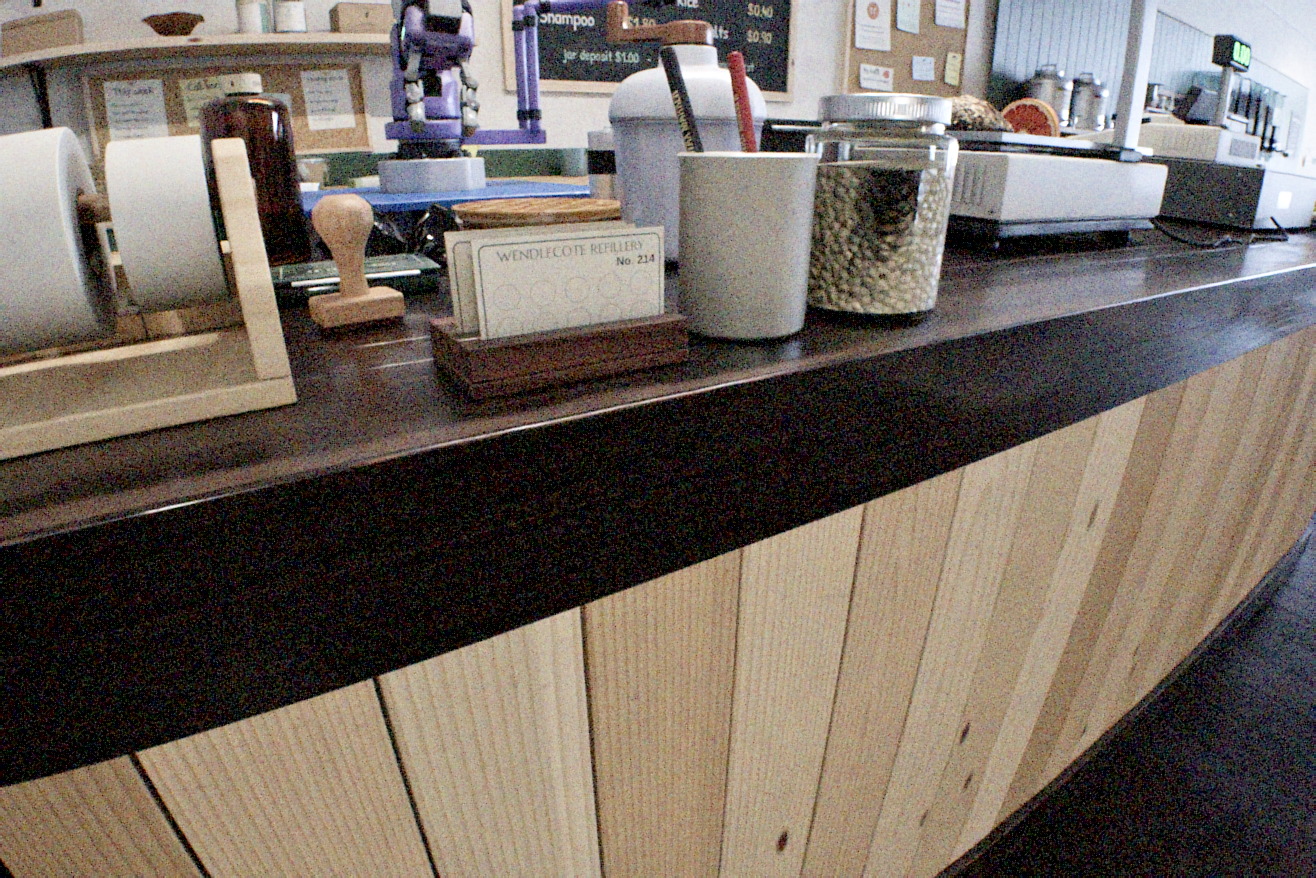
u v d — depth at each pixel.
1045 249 0.686
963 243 0.710
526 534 0.281
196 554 0.194
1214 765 1.079
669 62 0.332
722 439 0.292
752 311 0.334
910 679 0.554
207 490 0.194
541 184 1.083
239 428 0.238
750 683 0.432
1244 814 0.973
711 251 0.327
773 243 0.321
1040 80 3.211
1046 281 0.512
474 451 0.232
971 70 3.209
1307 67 5.823
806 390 0.309
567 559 0.297
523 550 0.283
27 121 1.495
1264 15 4.888
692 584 0.367
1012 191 0.618
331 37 1.650
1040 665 0.725
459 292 0.274
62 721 0.205
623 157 0.539
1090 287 0.495
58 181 0.205
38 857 0.223
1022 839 0.967
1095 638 0.808
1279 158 5.847
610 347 0.287
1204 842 0.938
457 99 0.937
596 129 2.347
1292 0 5.219
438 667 0.299
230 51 1.647
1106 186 0.706
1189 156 1.072
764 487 0.349
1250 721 1.163
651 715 0.390
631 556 0.317
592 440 0.256
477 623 0.284
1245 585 1.322
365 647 0.260
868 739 0.555
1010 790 0.866
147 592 0.190
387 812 0.314
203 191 0.235
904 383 0.345
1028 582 0.615
